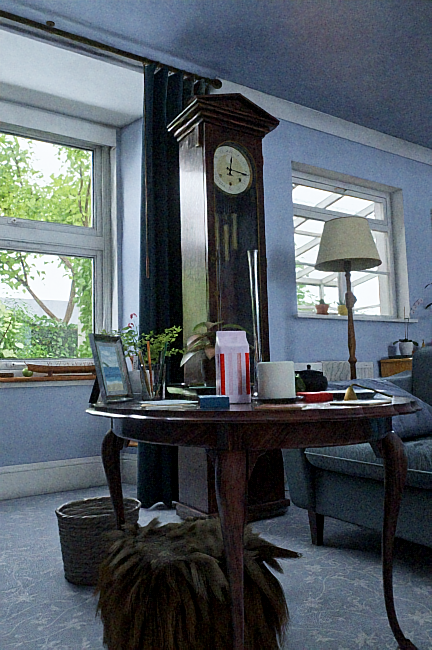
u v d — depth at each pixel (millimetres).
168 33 2830
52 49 2820
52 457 3266
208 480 2355
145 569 1167
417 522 1639
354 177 4012
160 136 2960
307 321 3592
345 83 3373
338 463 1860
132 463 3430
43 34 2770
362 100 3591
